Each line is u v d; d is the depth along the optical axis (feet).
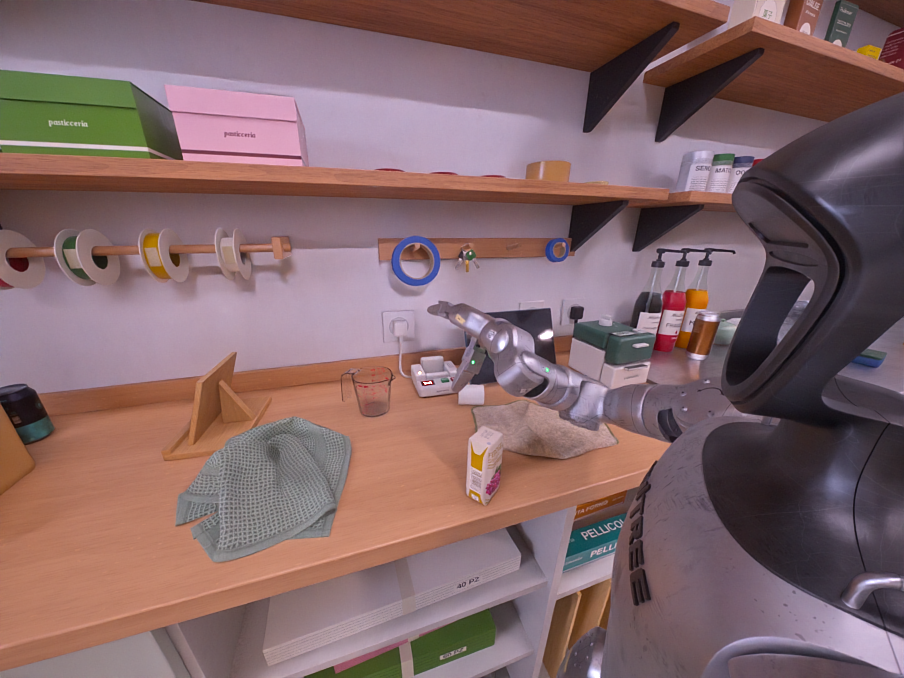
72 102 1.242
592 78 2.398
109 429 1.929
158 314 2.098
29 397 1.749
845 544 0.421
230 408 1.910
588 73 2.417
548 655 2.708
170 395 2.244
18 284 1.578
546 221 2.739
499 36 1.972
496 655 2.192
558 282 2.994
